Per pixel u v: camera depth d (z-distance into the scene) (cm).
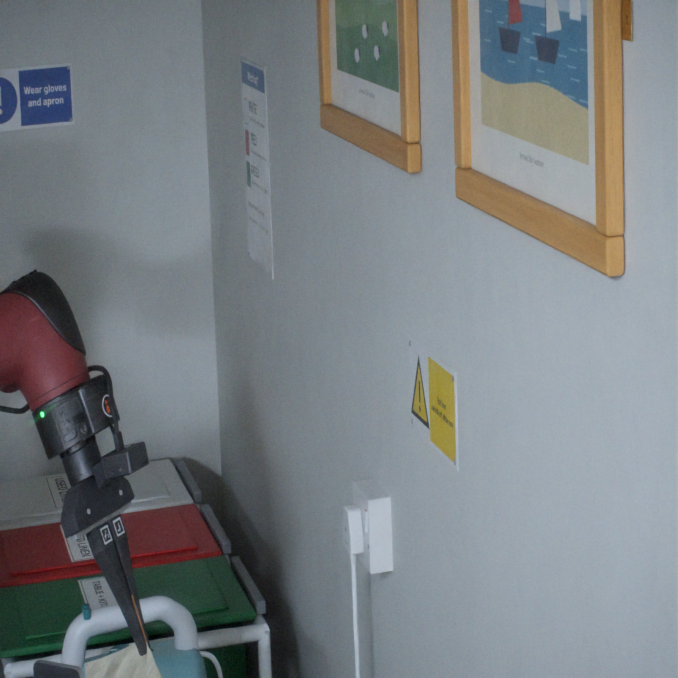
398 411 254.0
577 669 193.3
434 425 237.1
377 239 258.2
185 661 269.0
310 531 313.2
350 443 281.7
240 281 357.4
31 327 224.5
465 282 221.0
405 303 246.8
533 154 192.8
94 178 376.6
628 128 170.2
